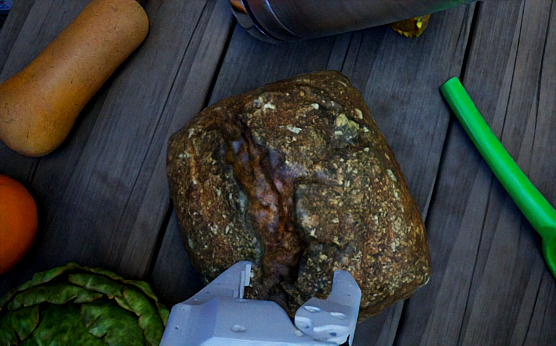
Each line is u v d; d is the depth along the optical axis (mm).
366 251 330
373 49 444
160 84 427
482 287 400
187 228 342
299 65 437
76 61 377
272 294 327
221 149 340
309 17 362
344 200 330
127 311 326
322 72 394
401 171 385
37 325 296
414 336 388
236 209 321
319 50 441
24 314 296
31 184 400
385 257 335
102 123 416
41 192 399
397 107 433
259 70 434
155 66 431
